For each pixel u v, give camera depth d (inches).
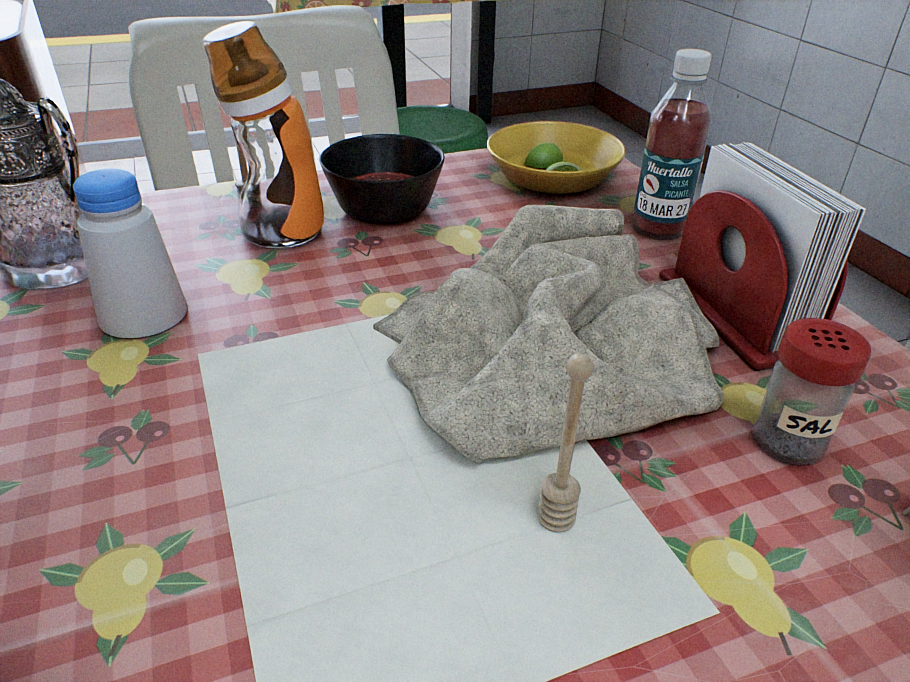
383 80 45.93
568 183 27.26
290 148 22.92
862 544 14.96
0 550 14.55
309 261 23.99
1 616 13.39
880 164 78.04
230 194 28.07
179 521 15.16
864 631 13.38
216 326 20.89
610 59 120.92
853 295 78.30
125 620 13.33
